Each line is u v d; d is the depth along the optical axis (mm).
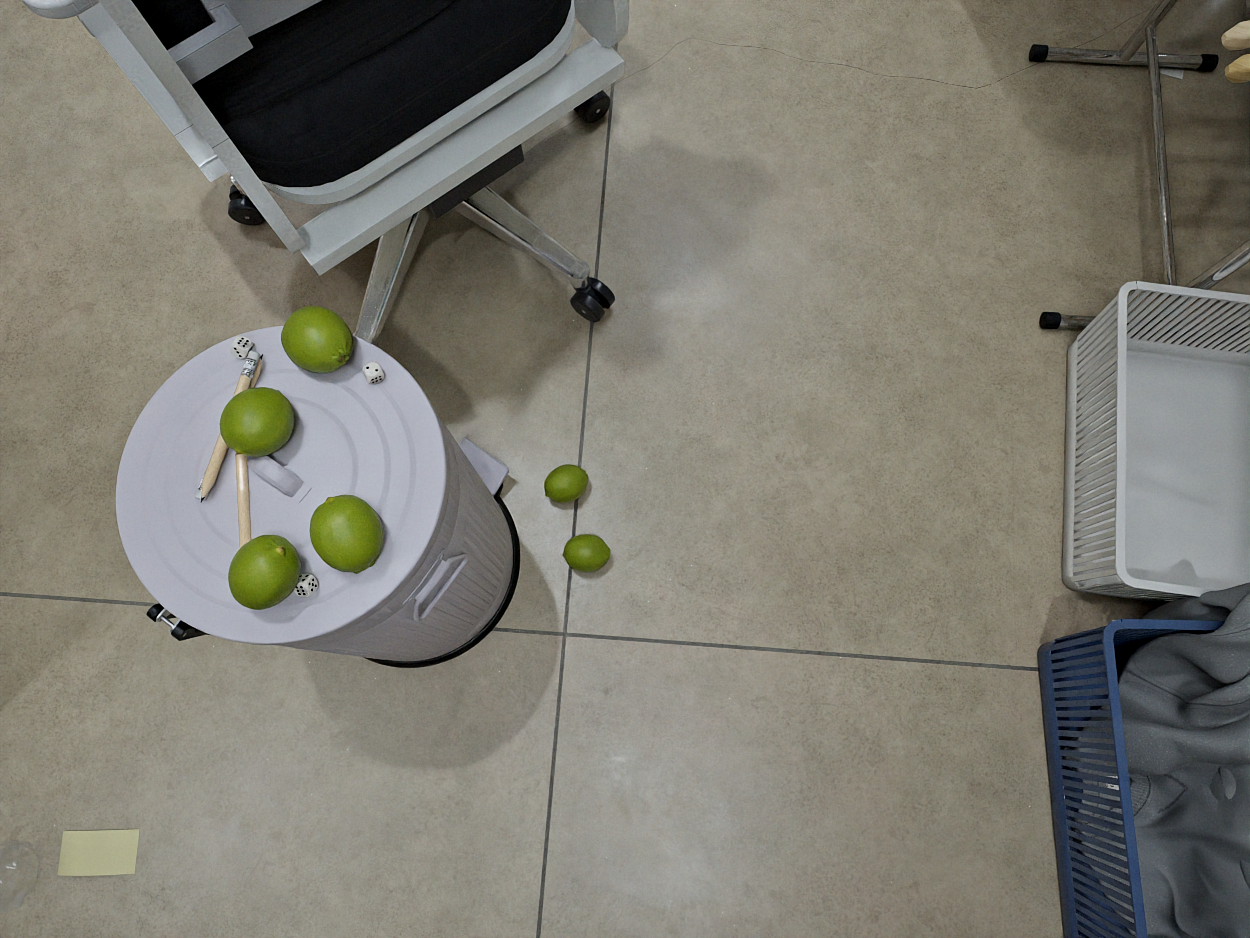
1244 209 1555
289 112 984
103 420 1458
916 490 1432
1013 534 1415
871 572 1400
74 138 1585
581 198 1558
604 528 1416
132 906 1282
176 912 1280
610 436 1453
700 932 1274
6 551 1406
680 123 1595
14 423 1457
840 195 1561
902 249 1536
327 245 1084
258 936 1272
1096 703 1175
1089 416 1371
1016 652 1371
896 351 1490
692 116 1599
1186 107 1604
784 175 1570
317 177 1029
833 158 1578
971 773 1328
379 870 1293
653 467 1441
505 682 1358
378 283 1374
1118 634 1243
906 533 1415
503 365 1483
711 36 1639
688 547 1409
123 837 1300
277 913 1280
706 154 1580
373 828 1307
